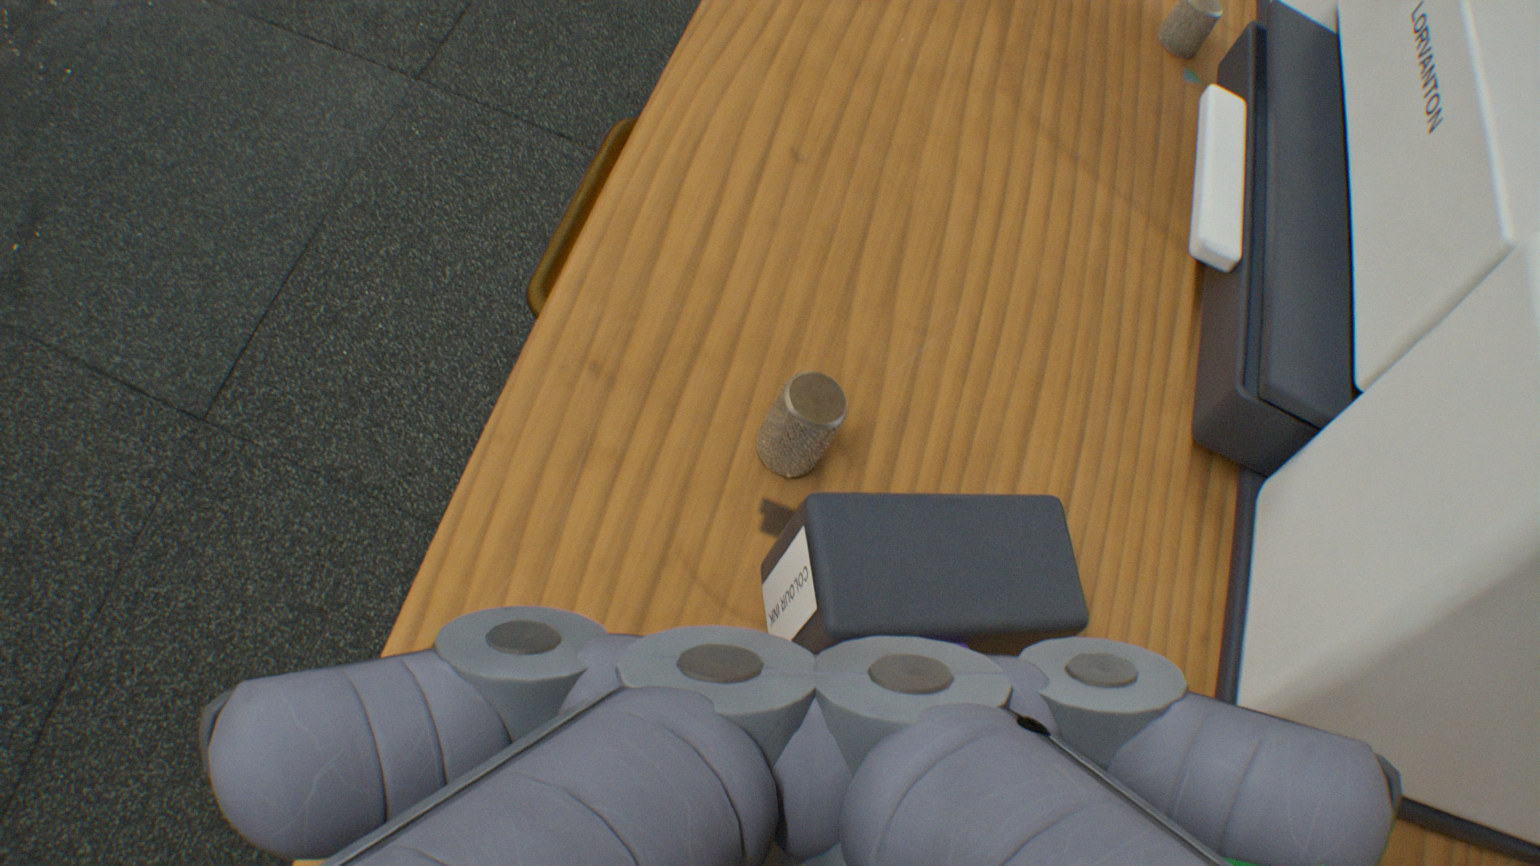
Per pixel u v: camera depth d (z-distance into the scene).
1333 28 0.467
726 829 0.119
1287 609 0.339
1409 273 0.337
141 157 1.340
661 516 0.346
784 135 0.424
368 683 0.130
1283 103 0.429
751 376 0.375
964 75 0.465
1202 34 0.502
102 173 1.316
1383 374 0.341
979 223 0.430
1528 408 0.261
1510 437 0.264
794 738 0.132
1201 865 0.103
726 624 0.336
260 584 1.161
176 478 1.183
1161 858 0.103
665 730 0.122
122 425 1.190
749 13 0.449
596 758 0.115
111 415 1.191
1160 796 0.130
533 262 1.421
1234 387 0.372
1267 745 0.127
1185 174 0.476
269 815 0.121
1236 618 0.369
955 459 0.381
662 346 0.371
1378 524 0.309
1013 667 0.141
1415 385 0.315
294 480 1.221
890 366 0.391
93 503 1.144
